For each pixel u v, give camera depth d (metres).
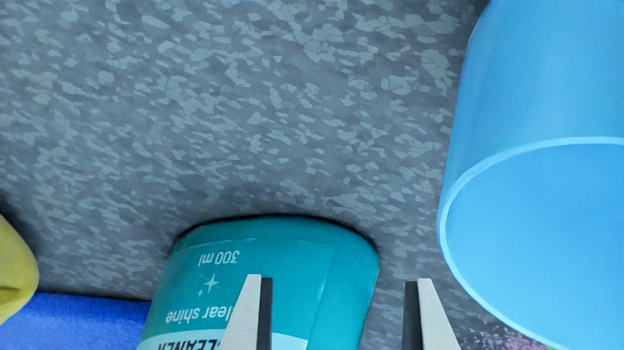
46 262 0.754
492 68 0.403
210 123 0.601
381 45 0.528
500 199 0.470
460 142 0.409
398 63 0.534
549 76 0.383
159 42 0.562
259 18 0.533
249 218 0.653
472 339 0.703
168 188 0.656
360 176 0.606
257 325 0.277
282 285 0.628
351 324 0.629
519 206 0.477
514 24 0.401
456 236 0.443
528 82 0.388
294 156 0.606
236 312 0.278
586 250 0.484
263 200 0.643
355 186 0.613
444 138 0.567
